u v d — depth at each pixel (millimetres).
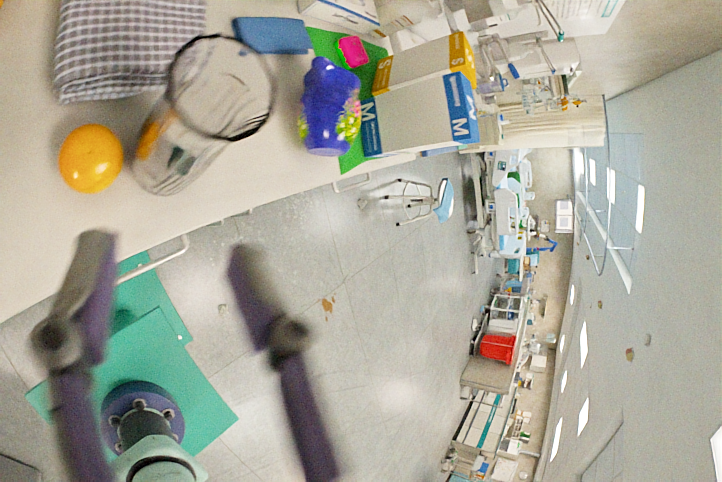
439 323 3204
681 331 853
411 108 433
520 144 2760
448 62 422
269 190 361
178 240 937
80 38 101
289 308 70
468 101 383
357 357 1901
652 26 380
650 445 765
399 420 2532
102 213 190
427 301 2854
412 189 2486
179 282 942
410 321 2551
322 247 1598
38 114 114
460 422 4998
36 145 120
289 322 63
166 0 156
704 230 696
